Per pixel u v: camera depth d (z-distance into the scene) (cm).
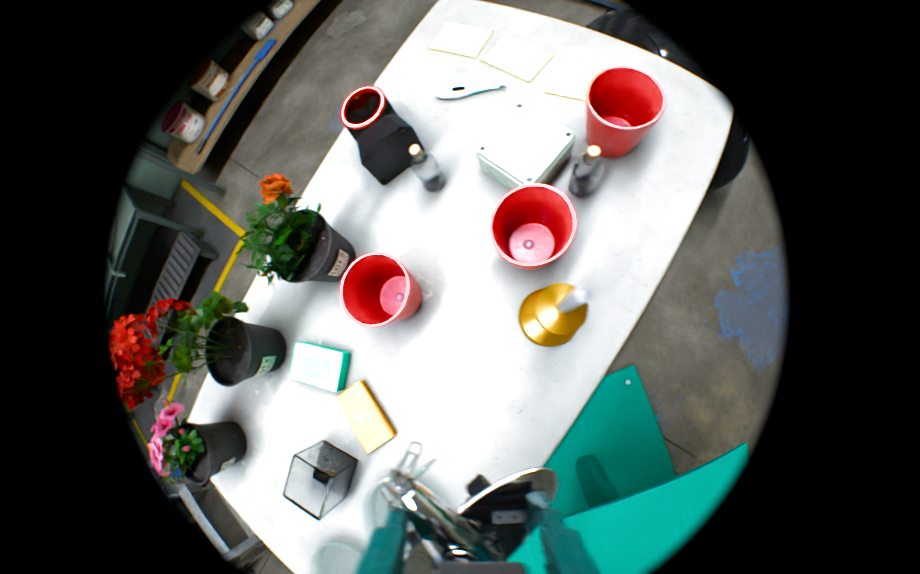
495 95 50.6
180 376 173.6
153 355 44.4
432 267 49.7
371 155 45.7
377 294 50.2
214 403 59.0
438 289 49.0
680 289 109.8
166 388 176.6
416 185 52.3
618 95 40.5
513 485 17.6
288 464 52.5
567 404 42.0
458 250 48.9
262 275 40.5
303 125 169.5
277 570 140.3
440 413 46.5
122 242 135.2
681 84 42.4
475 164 50.0
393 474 18.1
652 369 109.3
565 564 12.3
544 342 42.6
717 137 40.1
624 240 42.6
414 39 56.9
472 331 46.8
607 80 38.1
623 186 43.4
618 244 42.7
